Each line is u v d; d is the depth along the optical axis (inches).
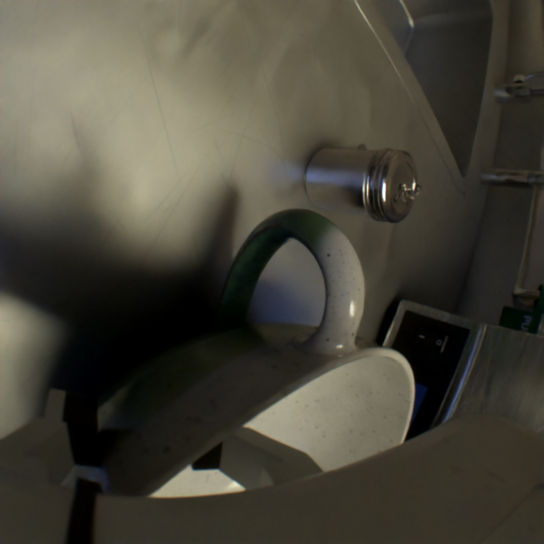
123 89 4.82
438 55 25.21
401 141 11.68
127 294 4.96
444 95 22.51
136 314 5.07
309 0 7.85
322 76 8.37
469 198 18.90
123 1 4.61
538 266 17.78
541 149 21.50
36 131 3.82
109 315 4.69
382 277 11.35
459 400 8.33
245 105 6.69
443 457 2.17
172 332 5.59
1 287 3.32
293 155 7.78
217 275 6.37
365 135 9.94
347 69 9.13
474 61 22.47
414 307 11.27
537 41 26.67
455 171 16.32
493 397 7.76
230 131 6.46
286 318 7.89
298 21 7.62
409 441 2.53
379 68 10.37
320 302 8.85
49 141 3.98
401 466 2.07
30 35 3.56
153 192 5.34
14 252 3.55
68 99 4.16
